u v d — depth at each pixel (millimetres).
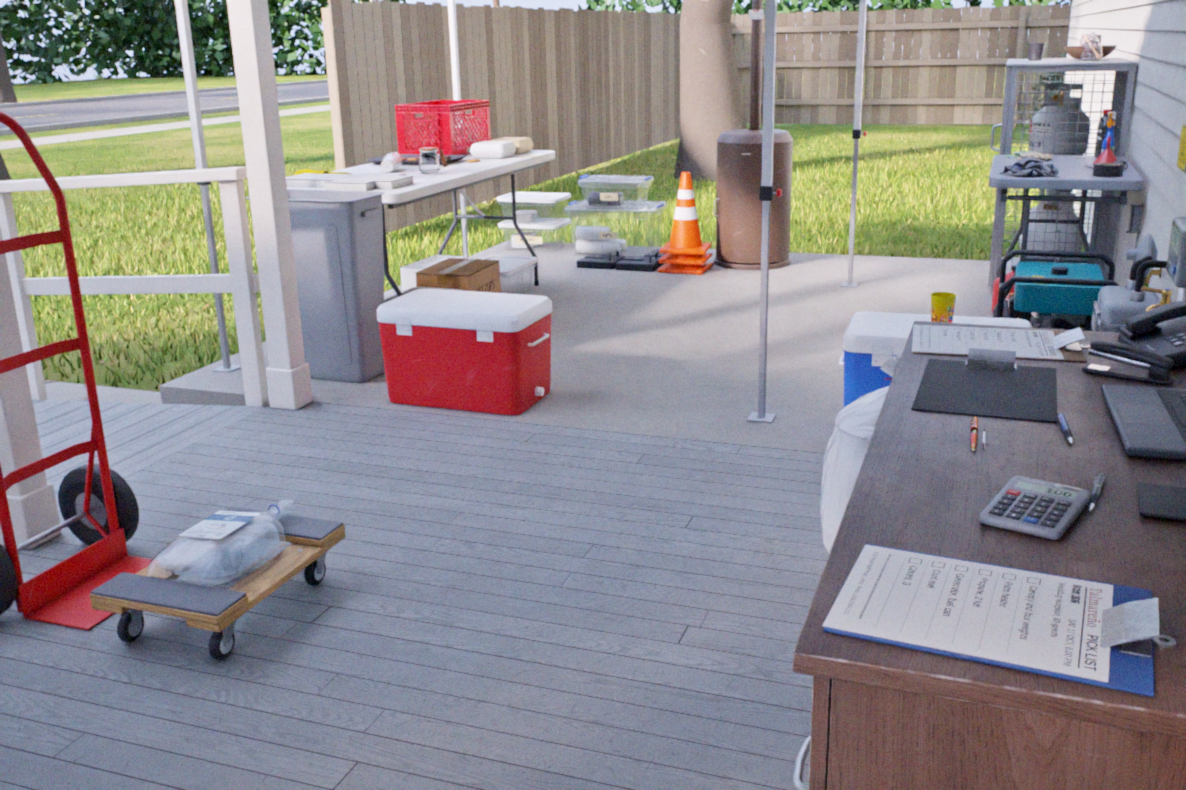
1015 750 1116
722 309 5747
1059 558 1348
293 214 4487
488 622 2719
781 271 6625
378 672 2515
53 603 2850
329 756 2224
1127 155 5600
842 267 6696
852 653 1153
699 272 6580
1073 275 4408
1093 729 1082
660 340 5191
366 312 4588
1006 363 2084
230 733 2306
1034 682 1095
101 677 2523
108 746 2274
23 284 4657
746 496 3422
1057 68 5528
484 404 4221
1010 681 1097
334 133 8411
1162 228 4078
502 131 10876
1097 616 1207
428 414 4241
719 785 2111
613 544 3120
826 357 4859
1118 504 1496
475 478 3612
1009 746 1117
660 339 5209
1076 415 1840
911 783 1166
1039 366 2109
